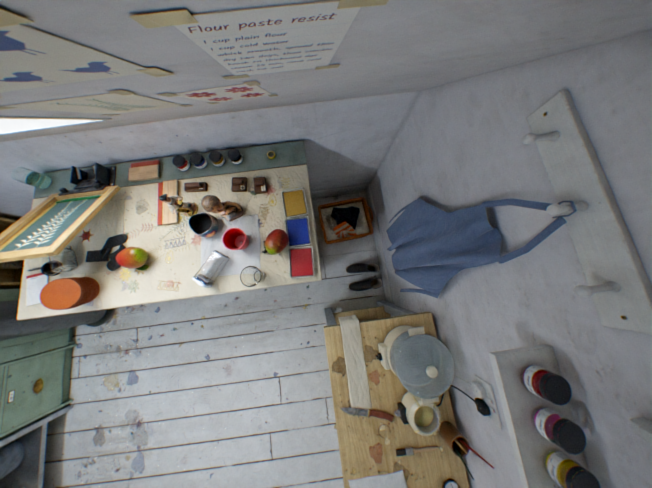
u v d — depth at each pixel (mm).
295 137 1155
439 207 932
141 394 1691
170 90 377
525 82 514
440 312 1032
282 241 943
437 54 343
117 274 1011
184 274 1010
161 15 143
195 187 1066
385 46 274
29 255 738
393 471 936
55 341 1617
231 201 1082
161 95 396
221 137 1078
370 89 703
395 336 953
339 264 1892
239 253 1029
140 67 237
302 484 1570
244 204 1078
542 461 481
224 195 1088
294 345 1762
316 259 1023
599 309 416
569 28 275
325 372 1721
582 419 482
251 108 873
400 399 993
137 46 189
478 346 798
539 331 560
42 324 1356
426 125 947
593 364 450
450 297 936
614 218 379
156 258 1026
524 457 483
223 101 573
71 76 236
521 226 574
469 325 834
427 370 784
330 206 1797
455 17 207
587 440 476
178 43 194
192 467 1593
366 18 189
